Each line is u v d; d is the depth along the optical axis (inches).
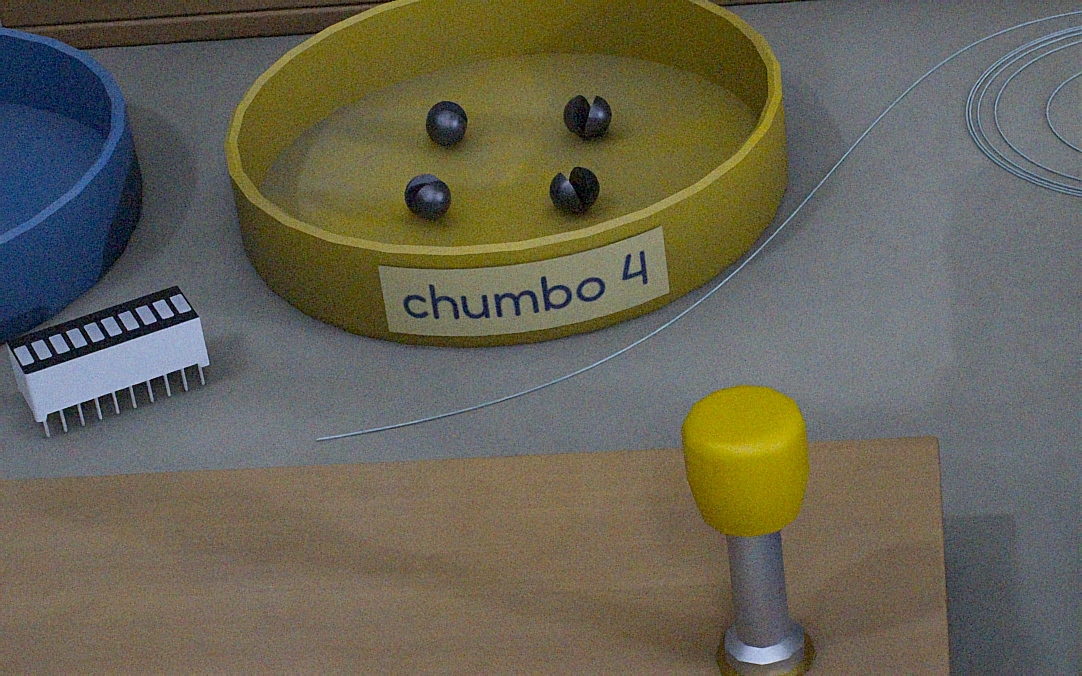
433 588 13.41
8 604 13.69
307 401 16.09
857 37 18.84
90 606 13.60
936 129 17.75
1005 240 16.62
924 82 18.24
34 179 18.30
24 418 16.28
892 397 15.47
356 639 13.17
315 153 18.16
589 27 18.72
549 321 16.18
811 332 16.07
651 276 16.25
